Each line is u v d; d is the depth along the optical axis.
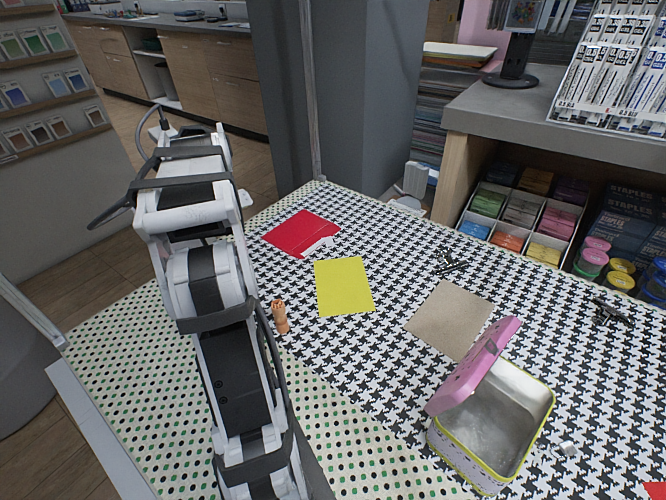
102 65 4.001
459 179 0.869
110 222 2.060
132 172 2.058
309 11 0.767
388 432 0.488
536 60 1.042
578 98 0.629
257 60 1.143
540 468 0.443
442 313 0.638
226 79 2.847
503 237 0.962
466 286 0.693
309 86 0.868
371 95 1.008
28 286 1.774
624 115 0.593
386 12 0.914
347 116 1.052
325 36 0.946
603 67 0.594
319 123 1.136
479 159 0.993
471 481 0.425
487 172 1.094
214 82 2.962
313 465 0.451
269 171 2.664
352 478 0.446
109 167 1.941
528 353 0.573
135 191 0.294
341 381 0.546
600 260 0.862
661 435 0.470
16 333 1.138
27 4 1.438
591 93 0.624
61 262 1.912
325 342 0.603
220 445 0.326
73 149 1.766
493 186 1.034
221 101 3.051
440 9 5.156
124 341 0.622
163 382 0.558
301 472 0.357
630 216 0.881
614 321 0.616
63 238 1.881
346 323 0.632
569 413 0.496
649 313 0.627
